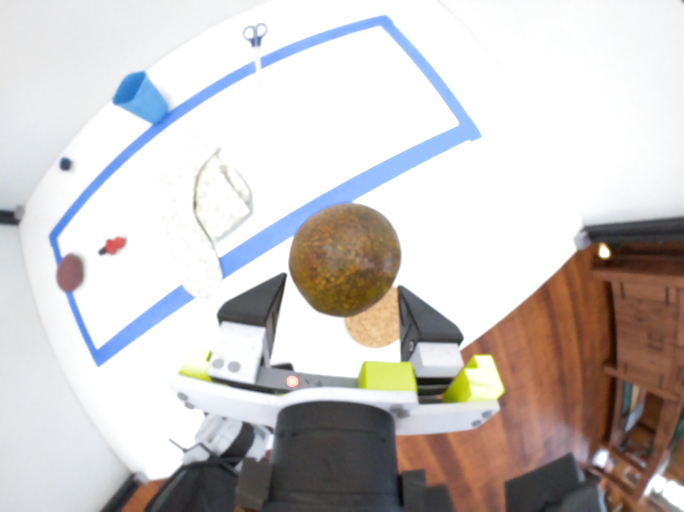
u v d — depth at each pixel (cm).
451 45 38.4
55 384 32.0
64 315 35.9
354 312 16.0
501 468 131.2
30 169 29.4
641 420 114.5
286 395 10.1
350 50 37.6
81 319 36.2
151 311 37.1
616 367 119.0
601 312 132.1
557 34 22.0
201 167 35.6
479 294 39.6
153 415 37.5
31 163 28.6
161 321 37.3
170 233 36.3
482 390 10.3
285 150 37.6
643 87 13.6
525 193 39.7
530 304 127.7
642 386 87.2
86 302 36.3
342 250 13.7
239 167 37.4
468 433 128.2
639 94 15.0
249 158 37.4
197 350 12.2
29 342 29.3
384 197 38.5
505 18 28.5
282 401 10.0
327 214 15.2
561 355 130.5
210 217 34.5
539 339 128.8
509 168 39.4
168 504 13.0
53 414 27.1
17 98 14.8
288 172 37.7
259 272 37.9
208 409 11.0
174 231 36.3
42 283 35.3
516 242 39.7
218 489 18.0
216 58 36.4
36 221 34.7
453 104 38.6
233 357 11.1
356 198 38.3
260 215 37.7
